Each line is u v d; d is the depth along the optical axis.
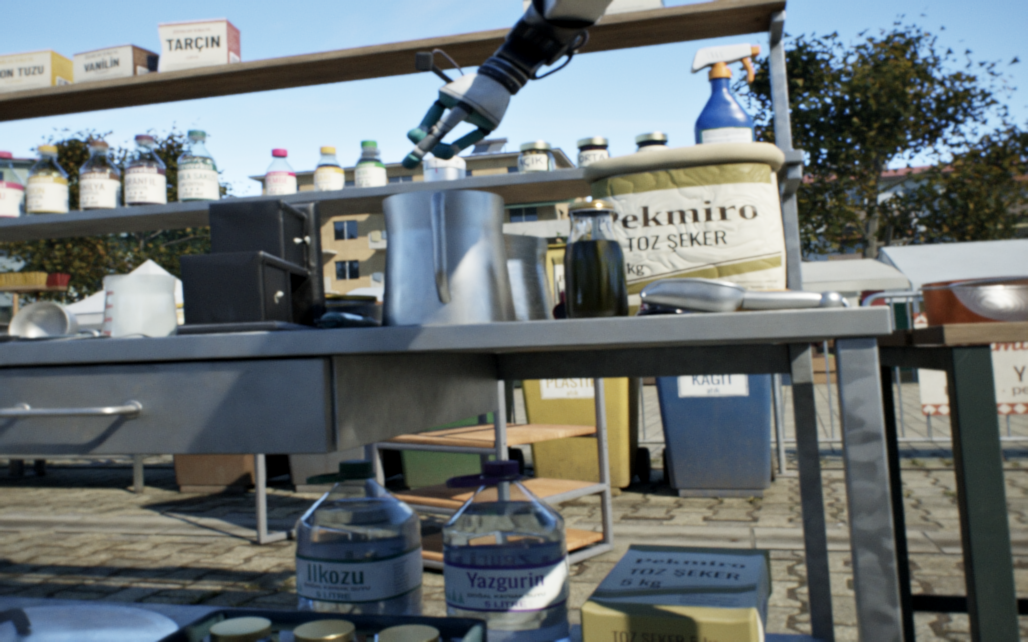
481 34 1.309
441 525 3.070
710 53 1.240
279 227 1.025
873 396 0.687
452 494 2.483
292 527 3.127
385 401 0.938
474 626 1.024
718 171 0.942
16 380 0.896
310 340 0.802
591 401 3.594
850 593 2.062
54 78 1.543
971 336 0.704
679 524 2.958
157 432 0.850
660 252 0.956
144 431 0.854
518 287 1.038
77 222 1.451
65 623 1.340
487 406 1.322
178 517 3.415
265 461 4.113
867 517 0.683
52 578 2.466
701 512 3.157
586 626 0.982
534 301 1.045
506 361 1.400
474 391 1.262
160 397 0.852
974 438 0.703
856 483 0.686
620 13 1.257
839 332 0.687
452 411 1.157
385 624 1.075
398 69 1.430
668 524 2.969
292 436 0.813
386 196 1.307
